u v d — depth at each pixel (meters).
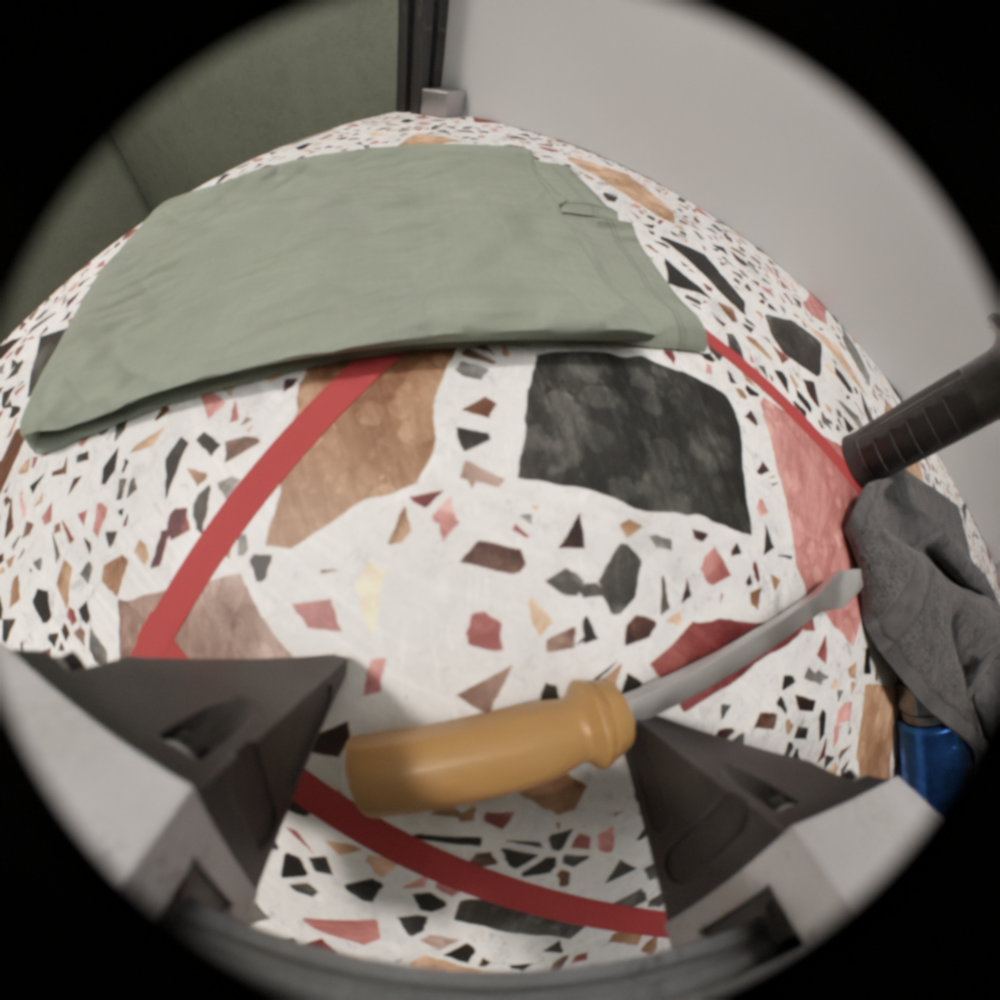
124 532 0.084
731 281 0.196
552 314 0.116
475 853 0.074
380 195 0.143
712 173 0.212
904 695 0.102
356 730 0.083
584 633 0.103
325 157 0.154
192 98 0.338
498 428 0.120
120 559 0.081
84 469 0.085
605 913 0.068
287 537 0.097
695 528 0.121
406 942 0.057
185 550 0.088
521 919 0.066
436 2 0.134
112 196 0.635
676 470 0.127
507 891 0.070
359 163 0.161
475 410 0.121
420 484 0.109
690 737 0.069
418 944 0.057
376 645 0.092
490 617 0.100
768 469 0.138
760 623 0.113
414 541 0.103
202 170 0.565
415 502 0.107
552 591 0.105
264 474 0.101
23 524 0.070
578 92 0.198
